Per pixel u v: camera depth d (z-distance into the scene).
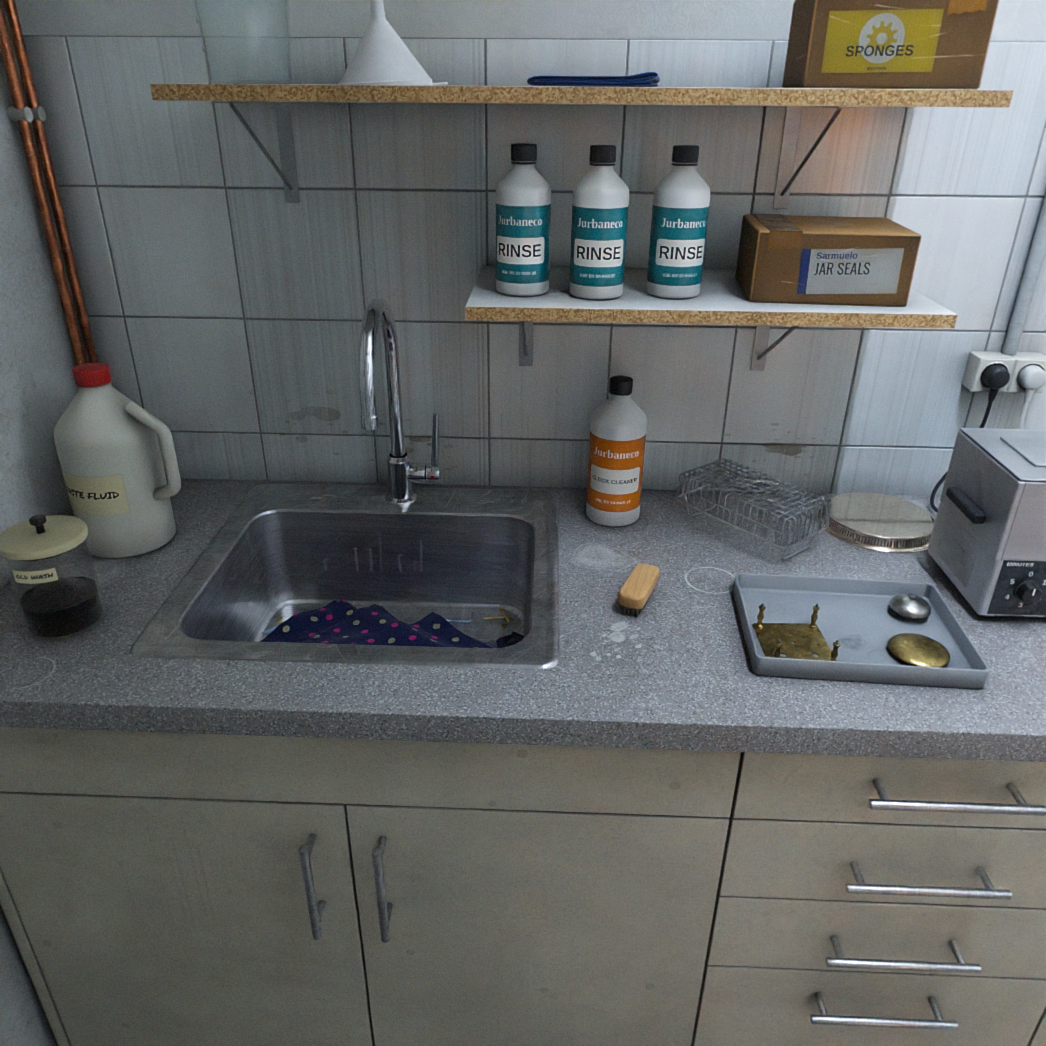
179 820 1.099
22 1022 1.270
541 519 1.374
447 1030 1.285
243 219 1.302
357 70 0.990
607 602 1.158
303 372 1.412
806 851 1.078
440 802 1.065
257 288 1.351
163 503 1.275
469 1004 1.253
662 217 1.076
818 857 1.082
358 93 0.966
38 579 1.023
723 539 1.323
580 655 1.049
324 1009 1.273
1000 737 0.930
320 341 1.387
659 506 1.425
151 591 1.175
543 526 1.352
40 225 1.266
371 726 0.959
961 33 0.950
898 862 1.081
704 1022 1.250
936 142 1.214
